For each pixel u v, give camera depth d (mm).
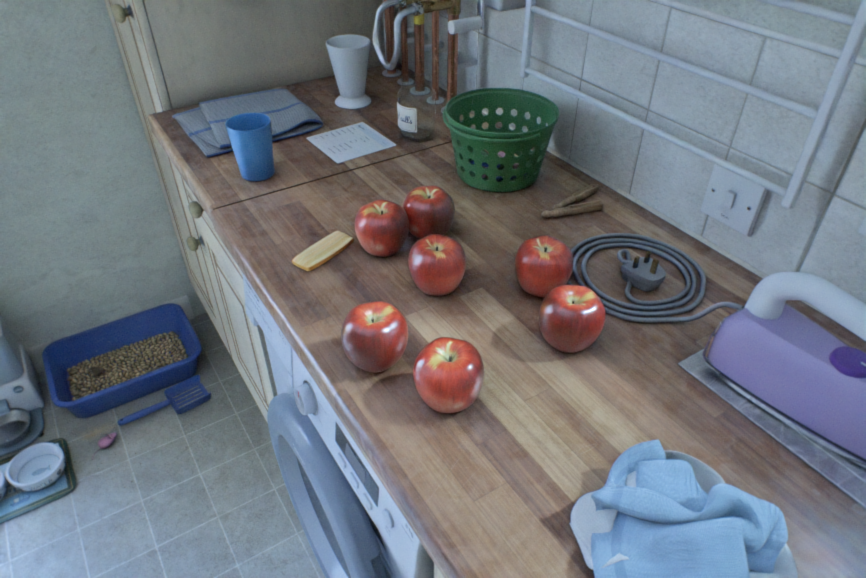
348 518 910
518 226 1009
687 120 932
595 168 1129
